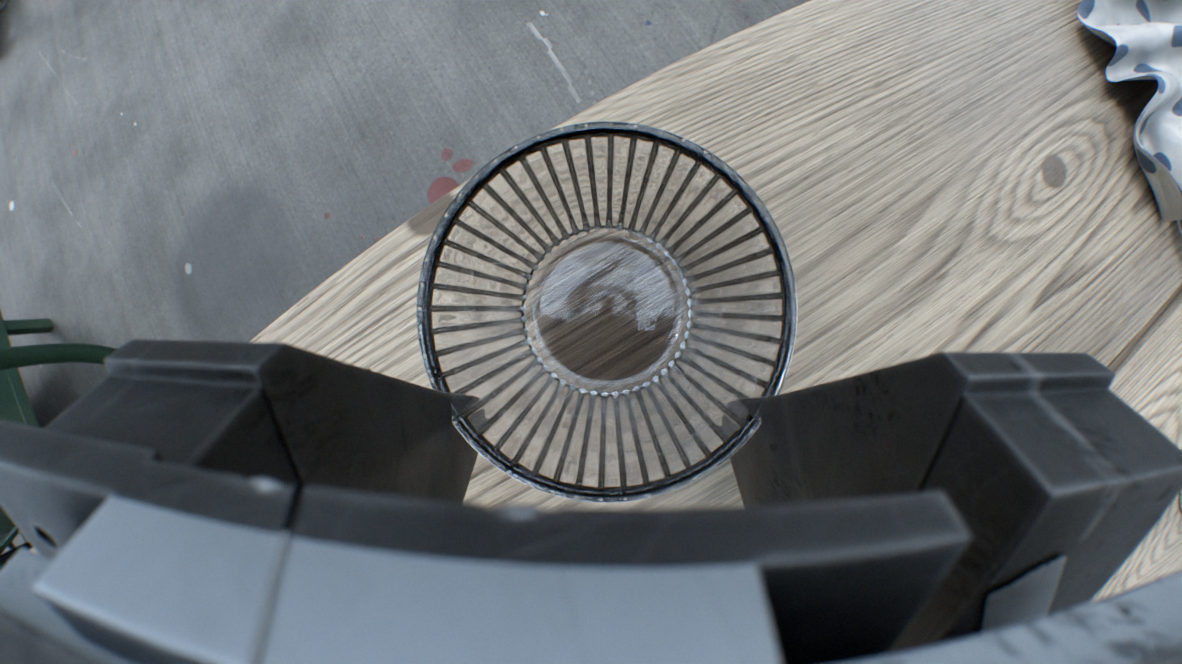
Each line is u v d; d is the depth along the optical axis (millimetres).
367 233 846
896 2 178
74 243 883
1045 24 172
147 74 848
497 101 822
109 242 877
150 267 874
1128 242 177
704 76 185
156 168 860
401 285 196
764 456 100
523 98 819
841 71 182
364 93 830
